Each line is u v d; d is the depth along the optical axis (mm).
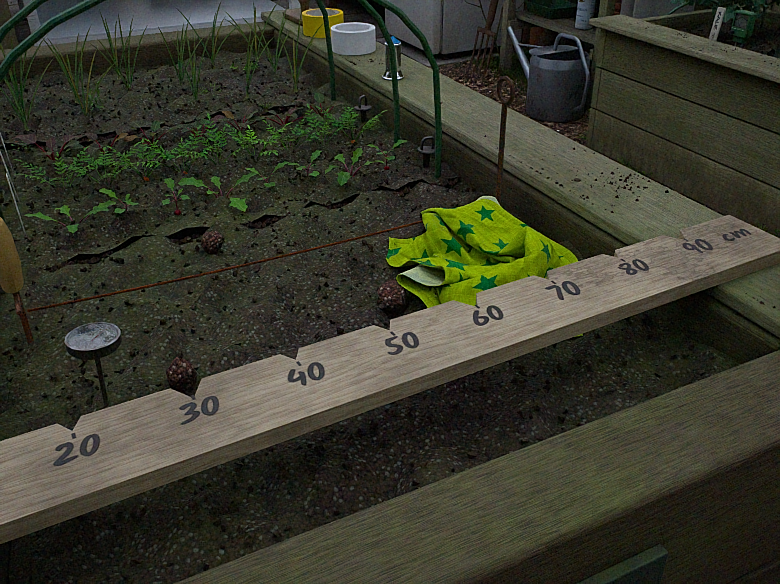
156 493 707
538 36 3929
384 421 782
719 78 2308
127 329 935
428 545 586
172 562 638
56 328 932
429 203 1224
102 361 890
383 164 1379
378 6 5126
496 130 1298
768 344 819
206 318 960
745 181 2314
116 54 1790
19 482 591
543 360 869
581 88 3112
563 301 805
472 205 1120
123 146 1445
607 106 2773
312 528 667
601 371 849
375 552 581
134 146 1313
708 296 888
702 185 2466
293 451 738
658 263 873
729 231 938
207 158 1321
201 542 652
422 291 962
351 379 696
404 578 561
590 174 1136
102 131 1540
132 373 842
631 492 631
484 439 772
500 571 575
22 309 891
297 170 1368
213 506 683
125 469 601
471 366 726
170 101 1710
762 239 920
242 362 882
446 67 3867
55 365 859
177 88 1734
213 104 1661
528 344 753
